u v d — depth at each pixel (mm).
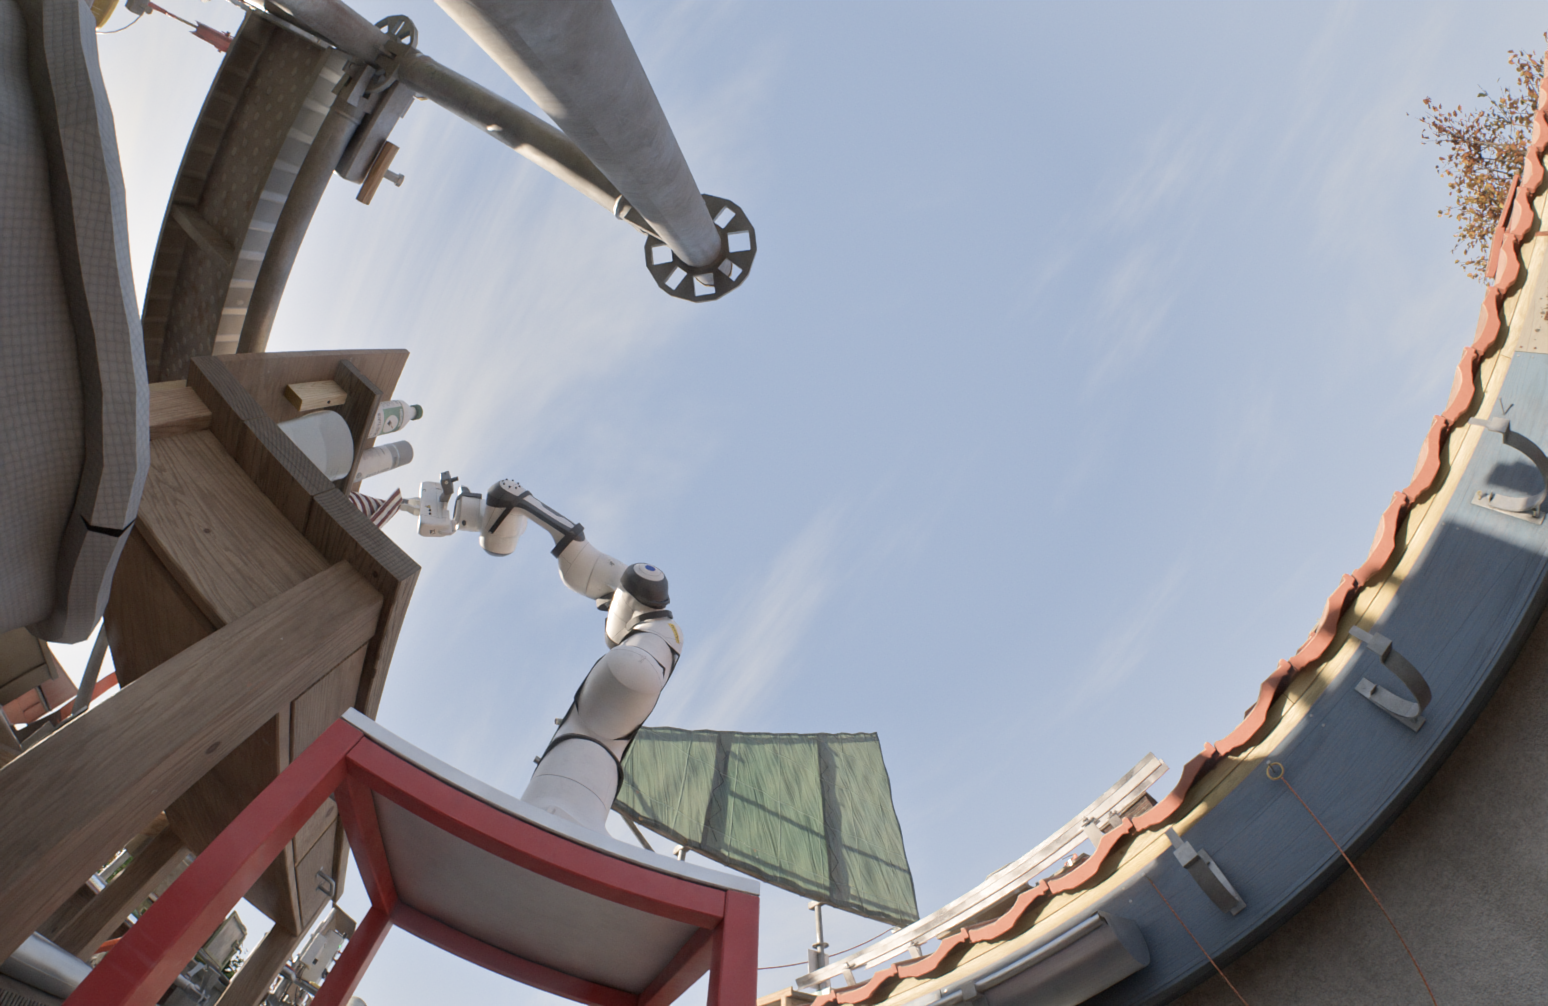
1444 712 257
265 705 258
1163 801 576
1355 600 452
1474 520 288
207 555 272
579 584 1002
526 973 392
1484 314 287
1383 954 235
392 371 729
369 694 460
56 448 57
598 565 1012
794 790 3719
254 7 296
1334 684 431
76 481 67
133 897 319
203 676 204
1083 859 865
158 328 430
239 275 400
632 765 2875
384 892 345
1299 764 423
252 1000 384
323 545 392
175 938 89
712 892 319
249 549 317
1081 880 609
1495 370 278
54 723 275
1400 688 330
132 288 71
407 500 907
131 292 70
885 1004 732
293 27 635
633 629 848
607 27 106
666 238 343
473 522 997
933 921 987
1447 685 266
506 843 278
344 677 400
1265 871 379
